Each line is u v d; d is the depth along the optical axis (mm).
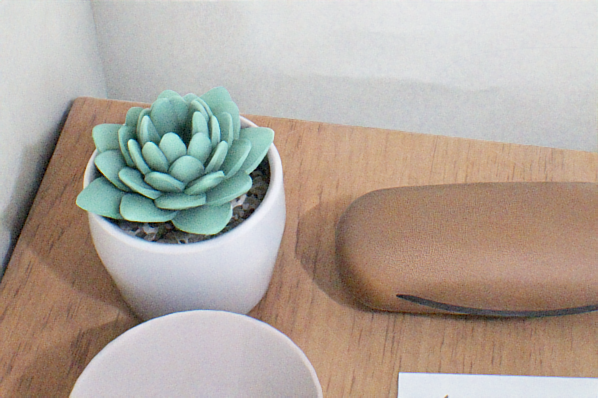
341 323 767
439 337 761
